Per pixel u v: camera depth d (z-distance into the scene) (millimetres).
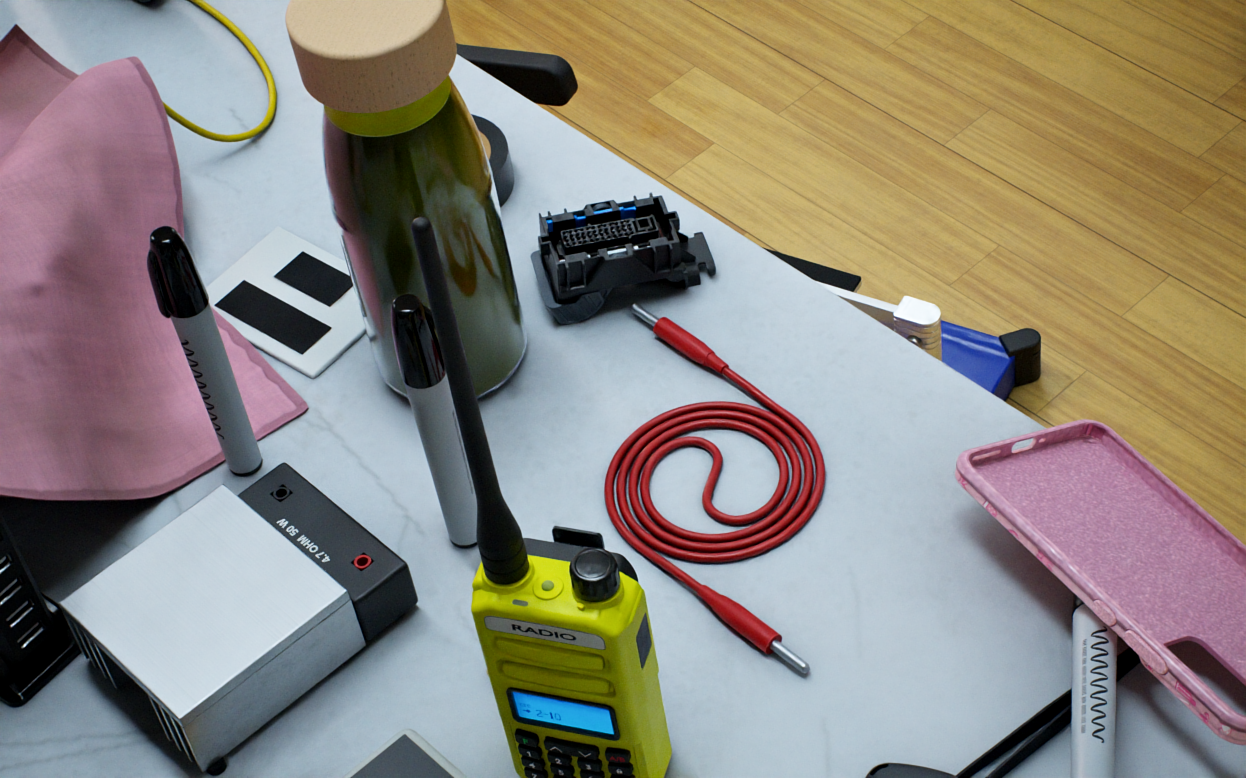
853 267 2147
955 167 2217
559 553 827
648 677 839
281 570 928
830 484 976
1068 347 2053
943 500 963
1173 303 2073
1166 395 2005
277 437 1029
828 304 1043
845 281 2043
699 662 925
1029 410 2012
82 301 1006
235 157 1153
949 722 893
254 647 904
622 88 2345
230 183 1141
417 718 923
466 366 739
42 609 947
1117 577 901
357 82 892
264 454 1023
